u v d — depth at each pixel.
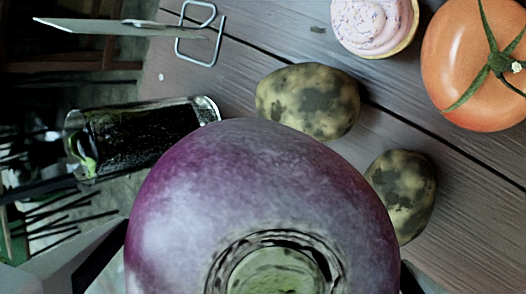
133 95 1.799
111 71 1.885
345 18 0.197
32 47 2.609
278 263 0.065
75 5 1.631
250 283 0.064
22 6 2.683
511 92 0.142
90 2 1.600
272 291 0.064
